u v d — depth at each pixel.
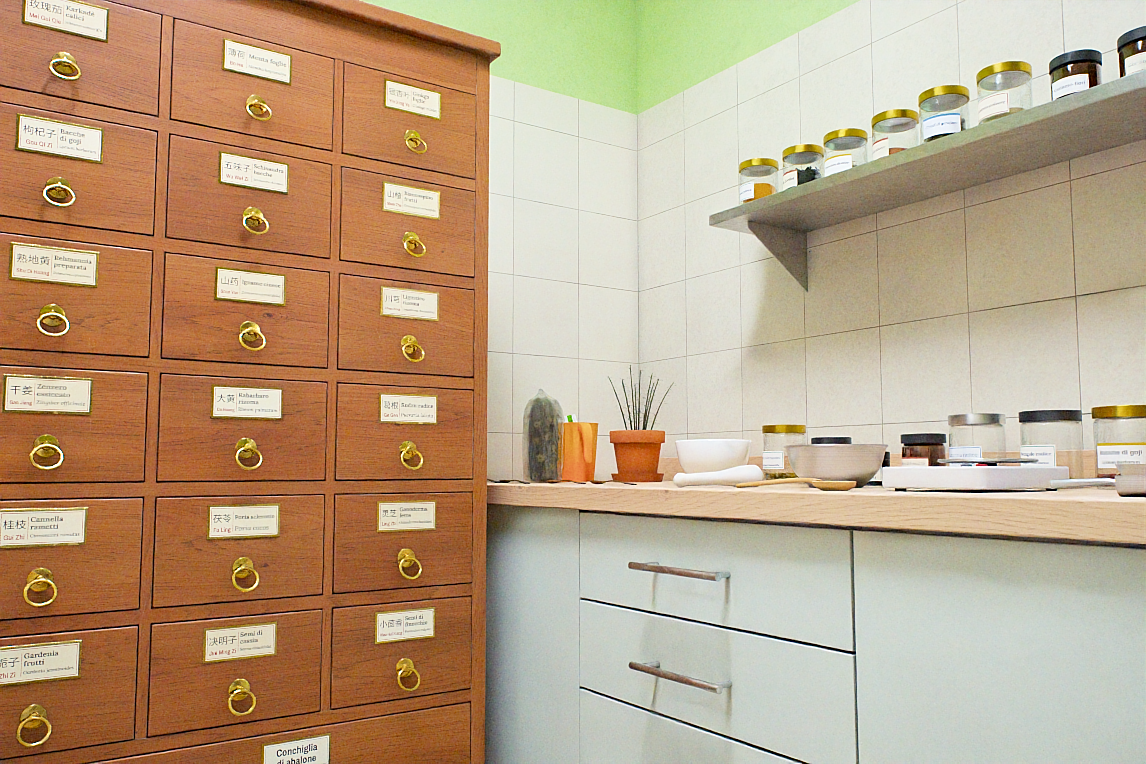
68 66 1.379
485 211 1.775
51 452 1.332
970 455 1.447
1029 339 1.627
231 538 1.466
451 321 1.715
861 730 1.119
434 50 1.737
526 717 1.753
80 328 1.366
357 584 1.578
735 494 1.288
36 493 1.322
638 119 2.600
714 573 1.285
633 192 2.578
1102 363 1.522
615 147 2.553
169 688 1.401
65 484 1.343
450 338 1.712
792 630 1.217
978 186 1.722
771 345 2.138
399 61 1.694
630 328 2.539
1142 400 1.468
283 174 1.553
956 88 1.608
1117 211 1.514
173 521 1.420
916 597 1.065
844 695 1.143
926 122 1.629
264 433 1.507
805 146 1.900
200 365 1.460
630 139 2.586
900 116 1.714
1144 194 1.480
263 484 1.503
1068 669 0.919
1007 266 1.667
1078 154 1.553
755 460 2.135
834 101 2.017
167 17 1.469
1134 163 1.495
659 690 1.433
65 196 1.366
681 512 1.380
